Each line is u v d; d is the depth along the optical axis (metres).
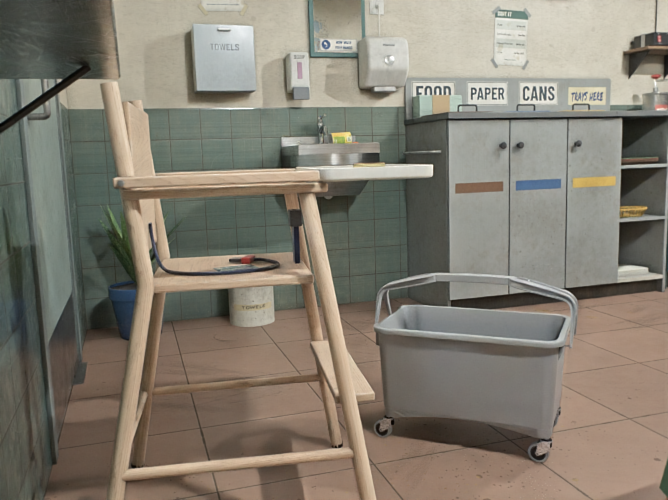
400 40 3.285
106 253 3.127
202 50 3.019
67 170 2.754
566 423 1.882
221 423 1.962
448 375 1.701
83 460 1.745
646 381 2.200
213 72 3.046
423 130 3.287
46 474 1.622
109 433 1.916
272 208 3.341
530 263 3.256
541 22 3.668
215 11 3.140
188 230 3.229
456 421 1.921
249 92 3.193
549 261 3.288
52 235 2.074
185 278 1.280
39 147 1.923
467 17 3.531
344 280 3.507
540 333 1.856
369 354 2.603
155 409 2.092
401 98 3.476
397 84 3.344
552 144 3.210
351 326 3.046
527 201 3.207
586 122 3.252
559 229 3.282
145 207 1.352
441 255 3.193
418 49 3.471
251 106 3.246
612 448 1.715
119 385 2.331
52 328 1.913
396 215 3.550
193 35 3.001
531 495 1.493
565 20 3.712
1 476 1.138
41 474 1.549
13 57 0.808
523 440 1.780
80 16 0.600
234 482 1.598
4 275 1.291
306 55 3.201
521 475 1.587
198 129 3.184
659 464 1.620
